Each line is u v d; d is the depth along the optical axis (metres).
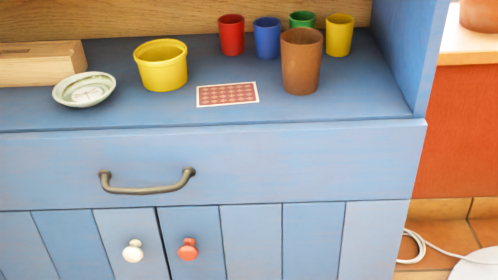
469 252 1.171
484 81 1.011
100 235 0.806
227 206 0.759
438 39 0.603
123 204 0.757
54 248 0.823
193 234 0.799
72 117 0.709
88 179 0.725
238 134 0.671
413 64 0.664
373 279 0.870
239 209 0.762
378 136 0.672
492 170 1.162
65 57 0.758
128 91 0.762
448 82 1.014
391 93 0.720
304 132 0.669
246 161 0.701
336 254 0.828
